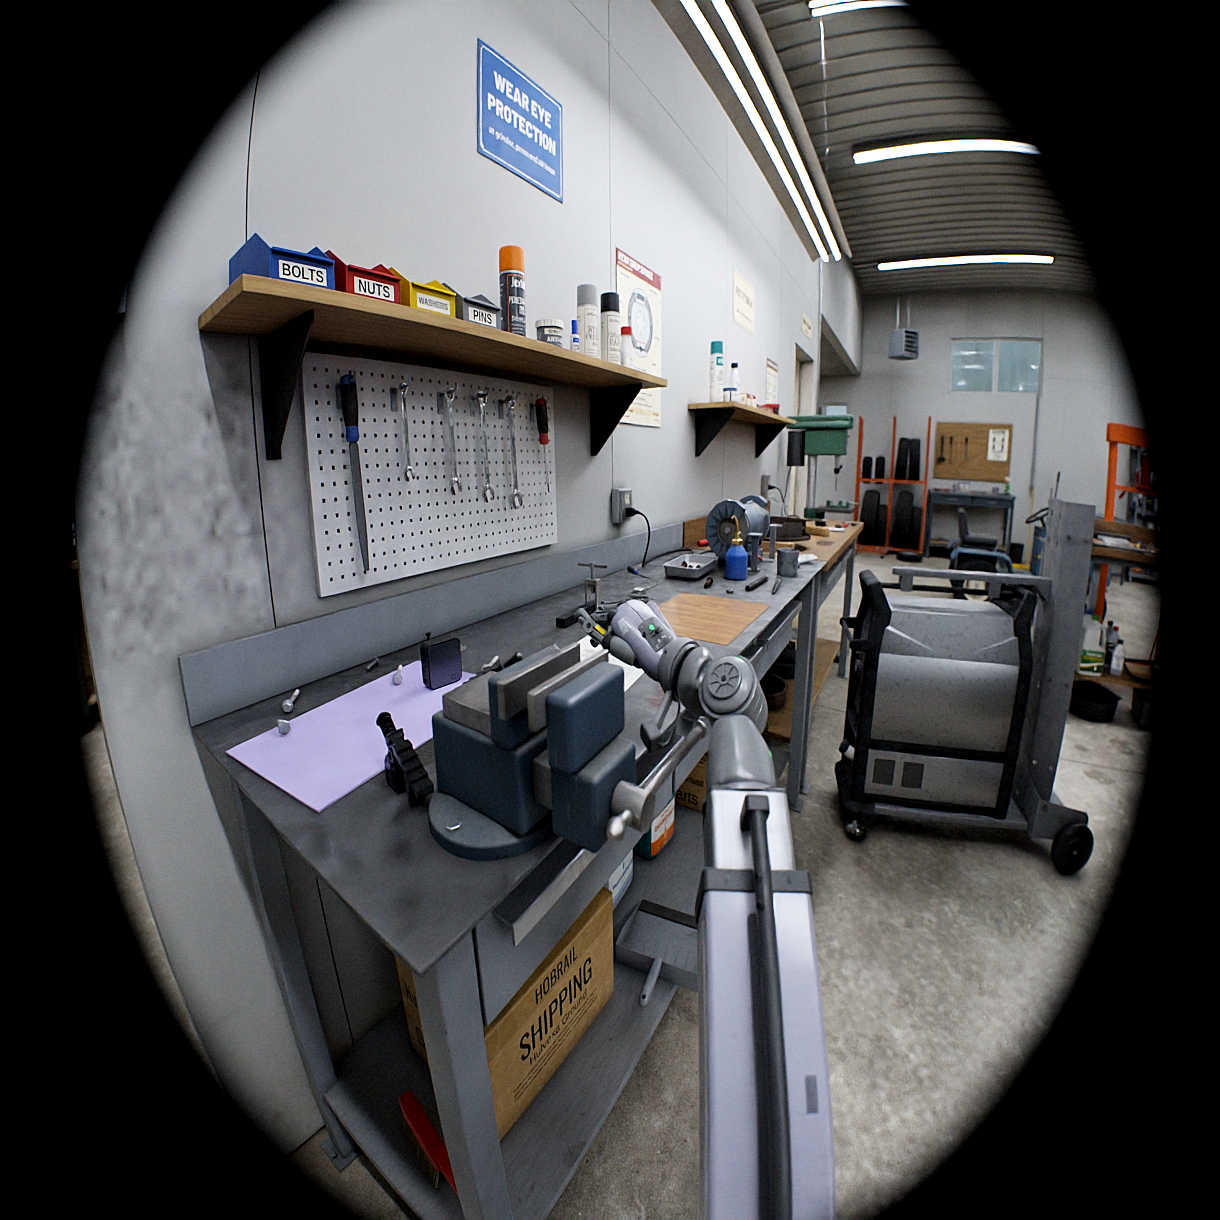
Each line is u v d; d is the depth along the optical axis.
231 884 0.832
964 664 1.736
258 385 0.815
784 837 0.428
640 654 0.618
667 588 1.614
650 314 1.967
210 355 0.739
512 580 1.394
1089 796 2.032
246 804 0.771
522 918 0.515
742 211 2.788
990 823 1.780
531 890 0.548
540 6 1.270
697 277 2.327
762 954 0.348
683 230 2.161
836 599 5.487
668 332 2.121
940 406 7.831
